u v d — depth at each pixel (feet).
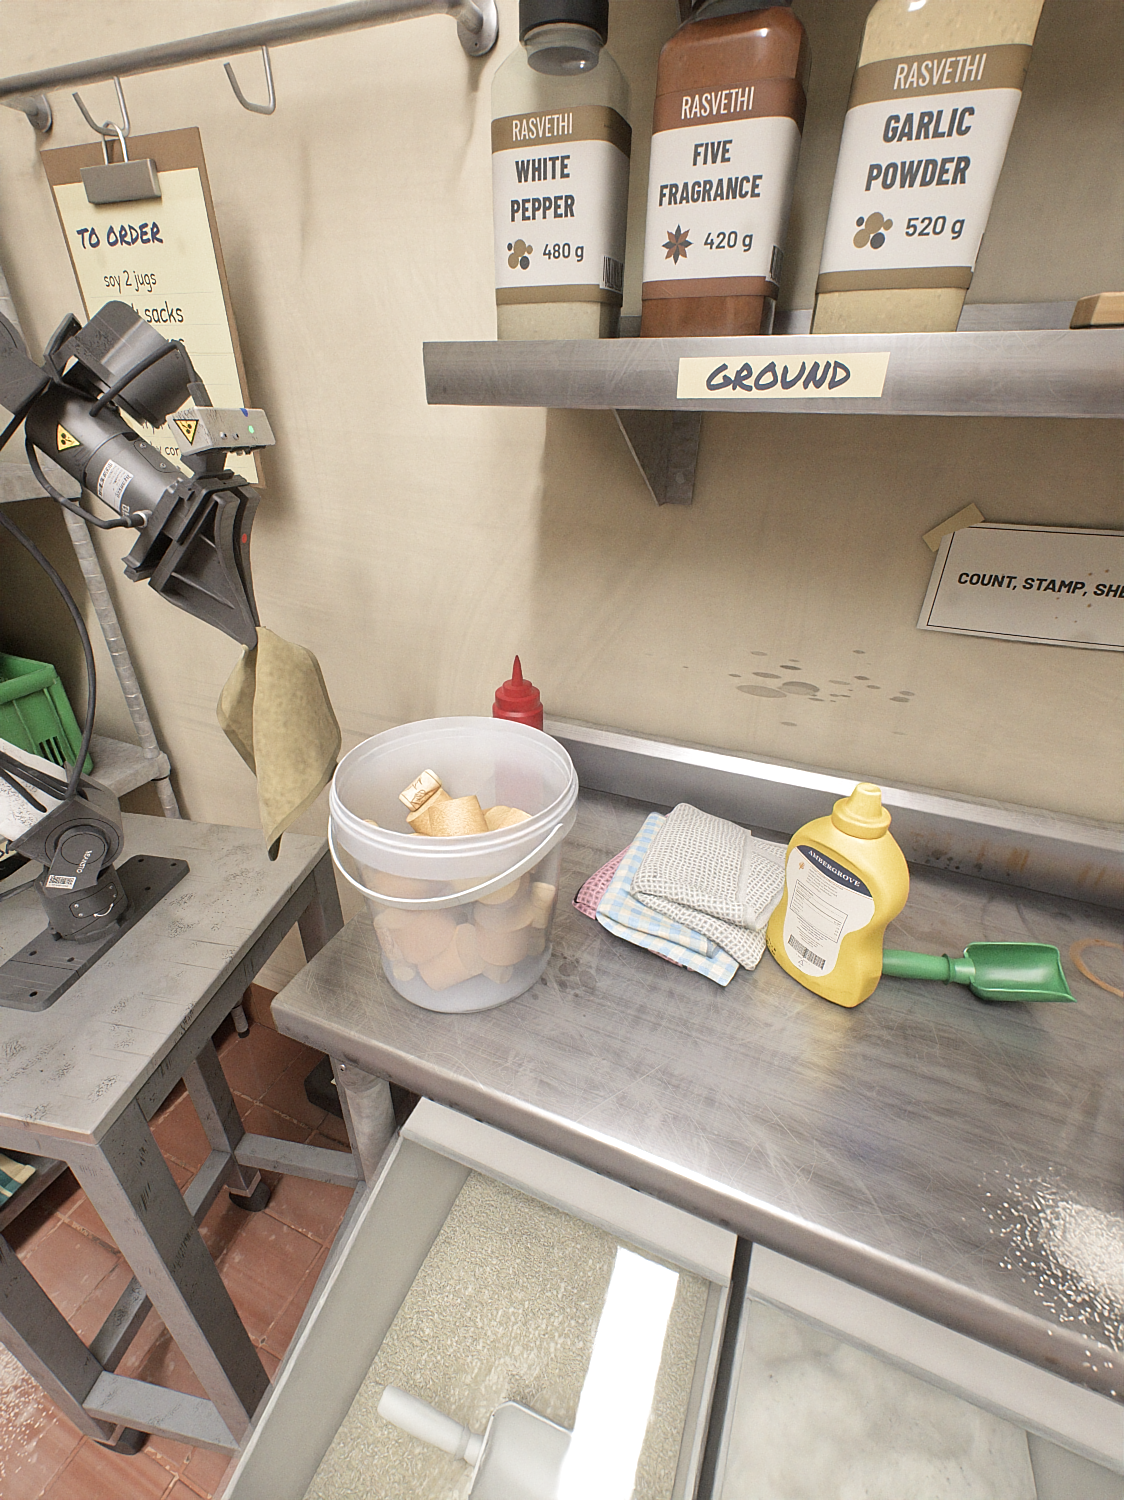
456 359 1.557
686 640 2.461
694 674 2.509
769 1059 1.691
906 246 1.354
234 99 2.234
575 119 1.474
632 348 1.403
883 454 1.966
